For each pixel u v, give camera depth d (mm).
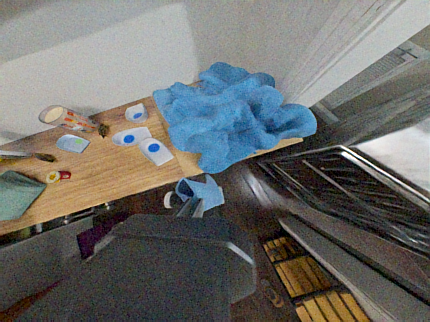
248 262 63
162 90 368
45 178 350
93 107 382
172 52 293
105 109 405
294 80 242
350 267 499
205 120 263
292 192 1026
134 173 321
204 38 285
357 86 892
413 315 336
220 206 1105
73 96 326
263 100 242
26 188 310
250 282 63
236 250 64
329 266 549
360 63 197
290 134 255
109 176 327
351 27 141
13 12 174
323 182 561
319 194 693
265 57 289
